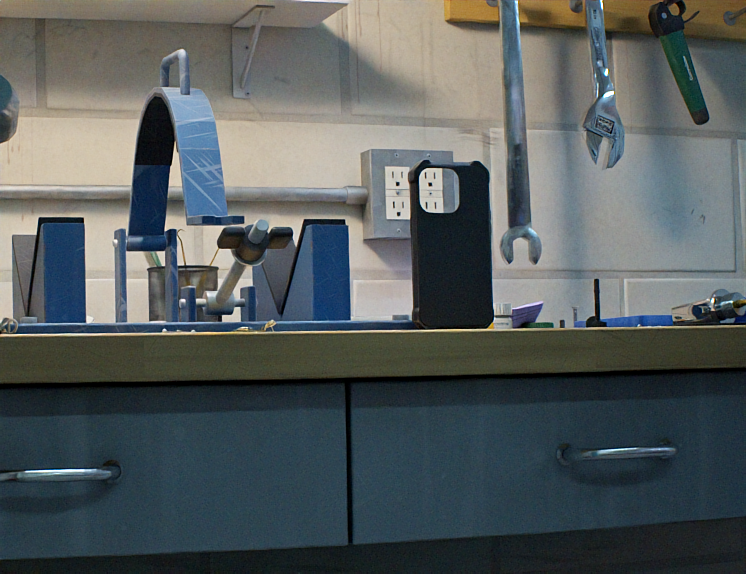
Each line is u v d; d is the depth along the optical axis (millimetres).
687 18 2314
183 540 1434
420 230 1517
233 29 2155
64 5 2028
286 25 2169
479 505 1505
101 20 2119
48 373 1368
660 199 2308
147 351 1390
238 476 1450
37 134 2090
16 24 2090
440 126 2229
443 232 1521
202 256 2136
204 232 2137
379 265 2195
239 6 2055
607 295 2277
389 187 2158
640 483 1549
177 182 2132
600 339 1496
